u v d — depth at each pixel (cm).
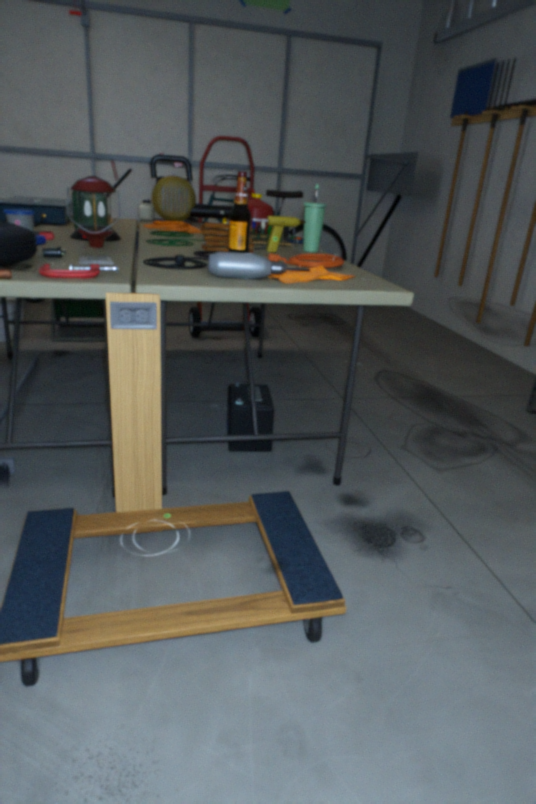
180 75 434.8
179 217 281.1
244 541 160.3
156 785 95.3
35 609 113.3
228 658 121.3
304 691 114.9
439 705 114.0
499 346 363.3
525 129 334.8
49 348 311.4
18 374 270.9
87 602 133.8
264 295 141.1
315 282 153.6
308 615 122.3
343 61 455.6
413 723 109.8
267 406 205.7
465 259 389.4
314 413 251.6
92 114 431.5
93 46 415.2
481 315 374.8
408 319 442.8
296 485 191.6
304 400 265.5
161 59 427.8
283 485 191.0
